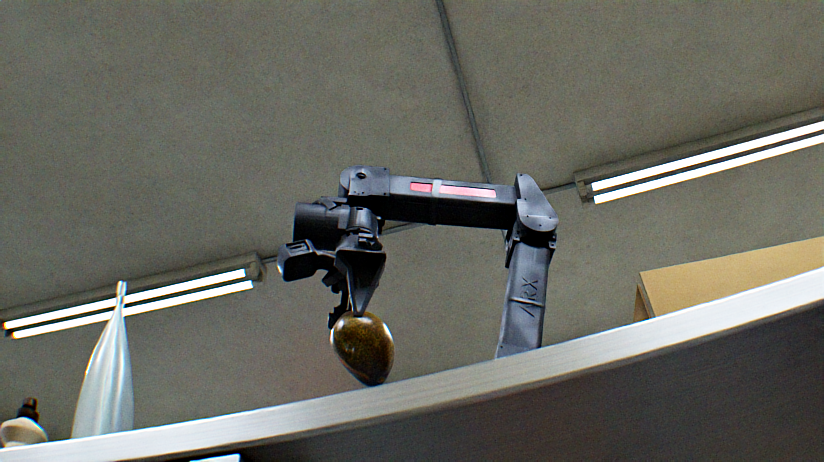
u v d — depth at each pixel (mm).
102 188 2641
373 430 706
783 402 811
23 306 2914
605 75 2719
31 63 2285
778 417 832
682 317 724
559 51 2628
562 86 2718
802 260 1203
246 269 2891
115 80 2390
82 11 2219
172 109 2499
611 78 2731
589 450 795
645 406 757
